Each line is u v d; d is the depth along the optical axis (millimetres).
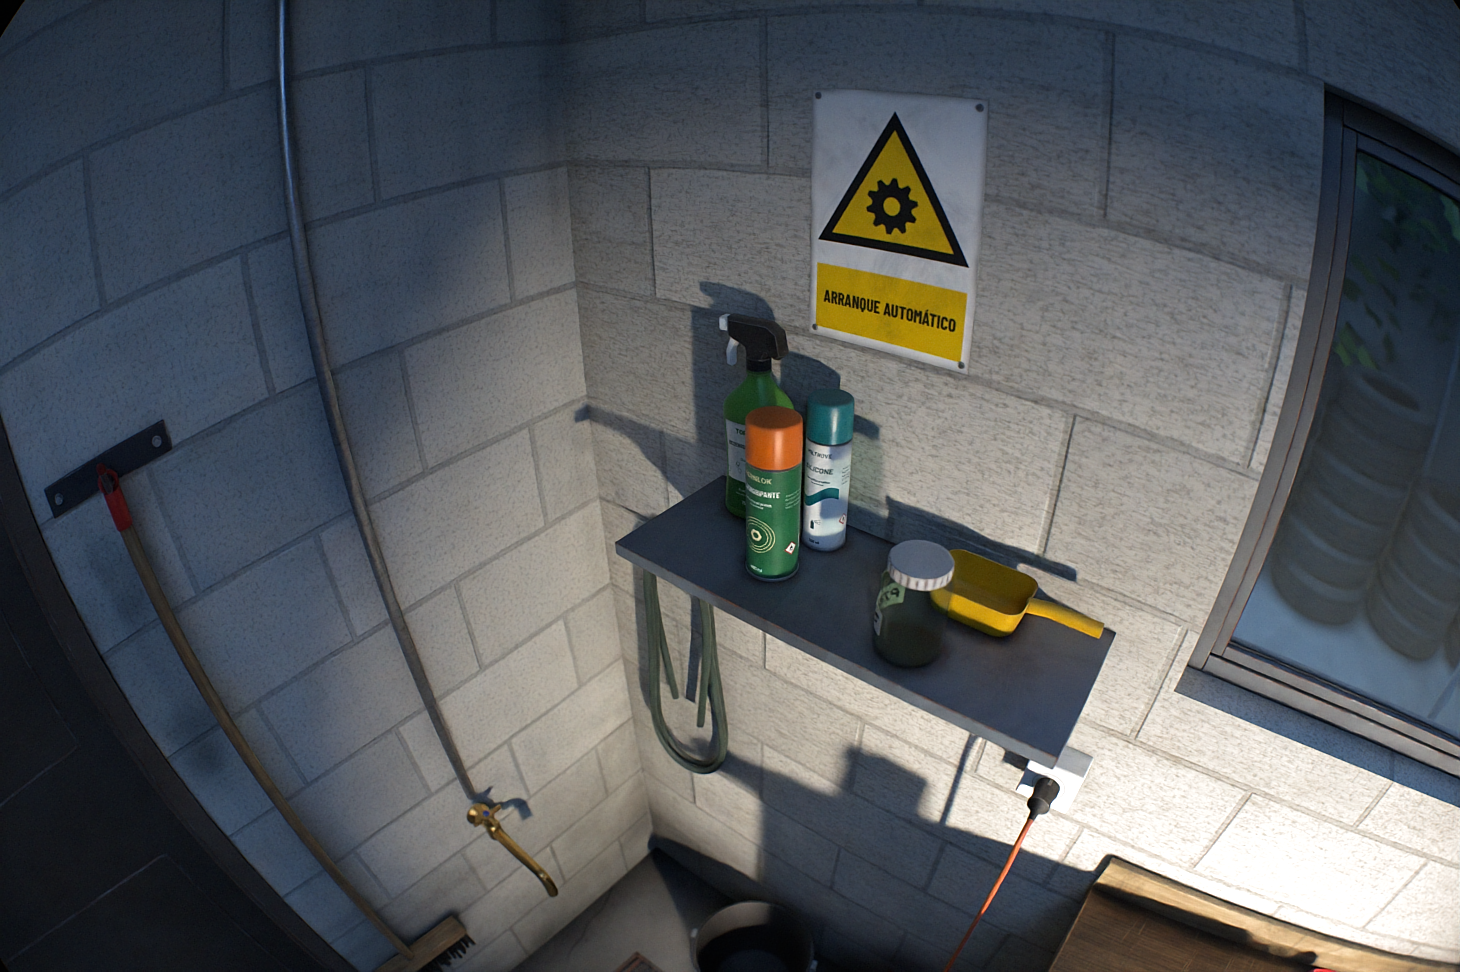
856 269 792
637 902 1789
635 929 1712
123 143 472
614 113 909
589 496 1306
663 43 804
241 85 570
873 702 1086
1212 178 496
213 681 784
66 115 380
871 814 1218
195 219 598
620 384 1149
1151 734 776
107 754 746
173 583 707
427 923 1267
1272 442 600
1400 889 522
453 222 900
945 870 1155
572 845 1615
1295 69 381
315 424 834
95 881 699
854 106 696
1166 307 584
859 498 937
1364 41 306
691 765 1476
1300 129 409
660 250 970
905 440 853
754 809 1476
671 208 924
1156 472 659
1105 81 519
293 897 959
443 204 876
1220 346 561
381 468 942
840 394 839
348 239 782
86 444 559
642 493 1234
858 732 1140
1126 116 523
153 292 585
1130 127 526
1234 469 597
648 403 1124
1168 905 827
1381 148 382
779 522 824
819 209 786
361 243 800
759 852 1560
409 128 785
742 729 1358
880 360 828
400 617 1010
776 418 786
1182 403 612
